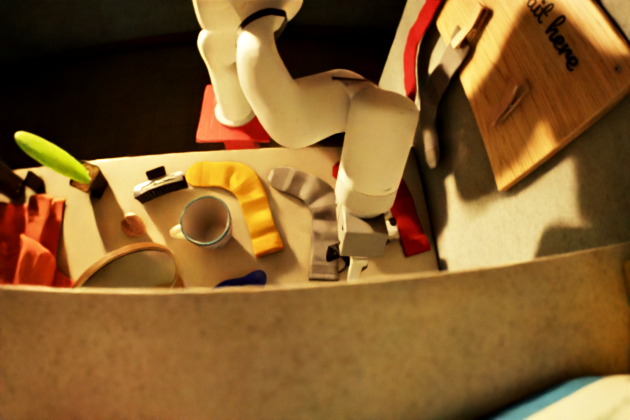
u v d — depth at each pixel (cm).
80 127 168.2
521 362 14.5
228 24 59.3
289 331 14.2
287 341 14.0
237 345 13.7
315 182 68.4
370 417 13.1
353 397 13.3
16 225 56.9
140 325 13.4
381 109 30.4
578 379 13.1
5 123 164.0
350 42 211.8
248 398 12.9
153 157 67.4
